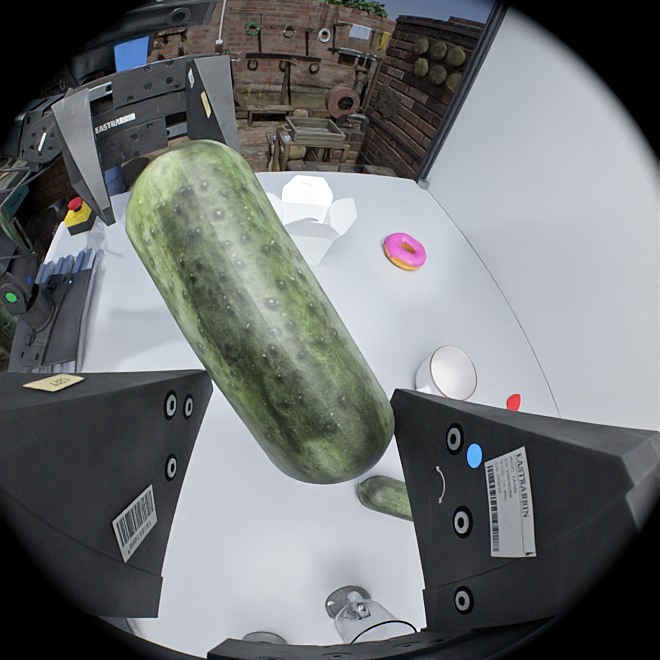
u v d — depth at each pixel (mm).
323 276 532
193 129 144
